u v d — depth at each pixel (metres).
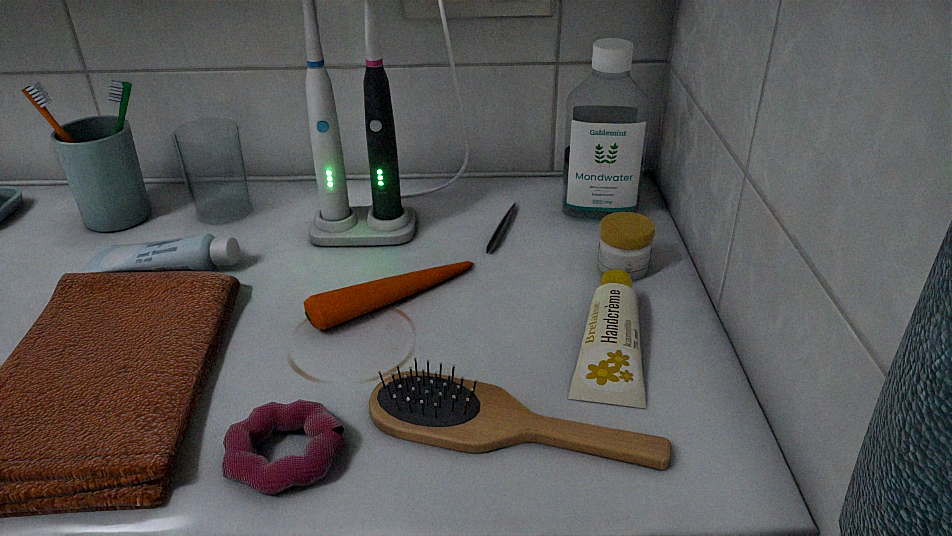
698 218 0.694
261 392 0.567
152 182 0.859
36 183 0.858
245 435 0.501
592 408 0.547
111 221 0.761
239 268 0.710
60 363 0.565
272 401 0.558
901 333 0.368
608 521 0.465
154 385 0.543
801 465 0.484
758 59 0.543
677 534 0.459
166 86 0.804
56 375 0.554
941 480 0.219
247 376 0.582
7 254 0.737
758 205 0.548
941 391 0.213
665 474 0.495
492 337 0.618
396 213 0.739
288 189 0.844
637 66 0.798
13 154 0.846
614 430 0.512
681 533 0.459
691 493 0.482
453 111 0.823
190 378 0.556
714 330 0.621
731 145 0.603
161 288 0.640
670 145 0.787
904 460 0.231
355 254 0.727
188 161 0.853
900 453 0.232
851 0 0.410
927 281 0.223
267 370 0.587
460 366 0.588
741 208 0.583
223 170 0.859
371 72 0.662
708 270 0.667
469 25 0.772
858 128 0.405
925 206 0.346
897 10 0.366
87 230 0.774
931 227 0.342
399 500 0.481
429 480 0.494
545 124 0.833
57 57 0.786
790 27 0.488
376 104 0.674
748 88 0.564
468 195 0.825
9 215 0.797
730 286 0.611
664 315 0.639
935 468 0.220
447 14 0.757
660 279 0.684
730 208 0.608
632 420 0.537
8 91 0.805
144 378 0.549
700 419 0.536
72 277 0.649
